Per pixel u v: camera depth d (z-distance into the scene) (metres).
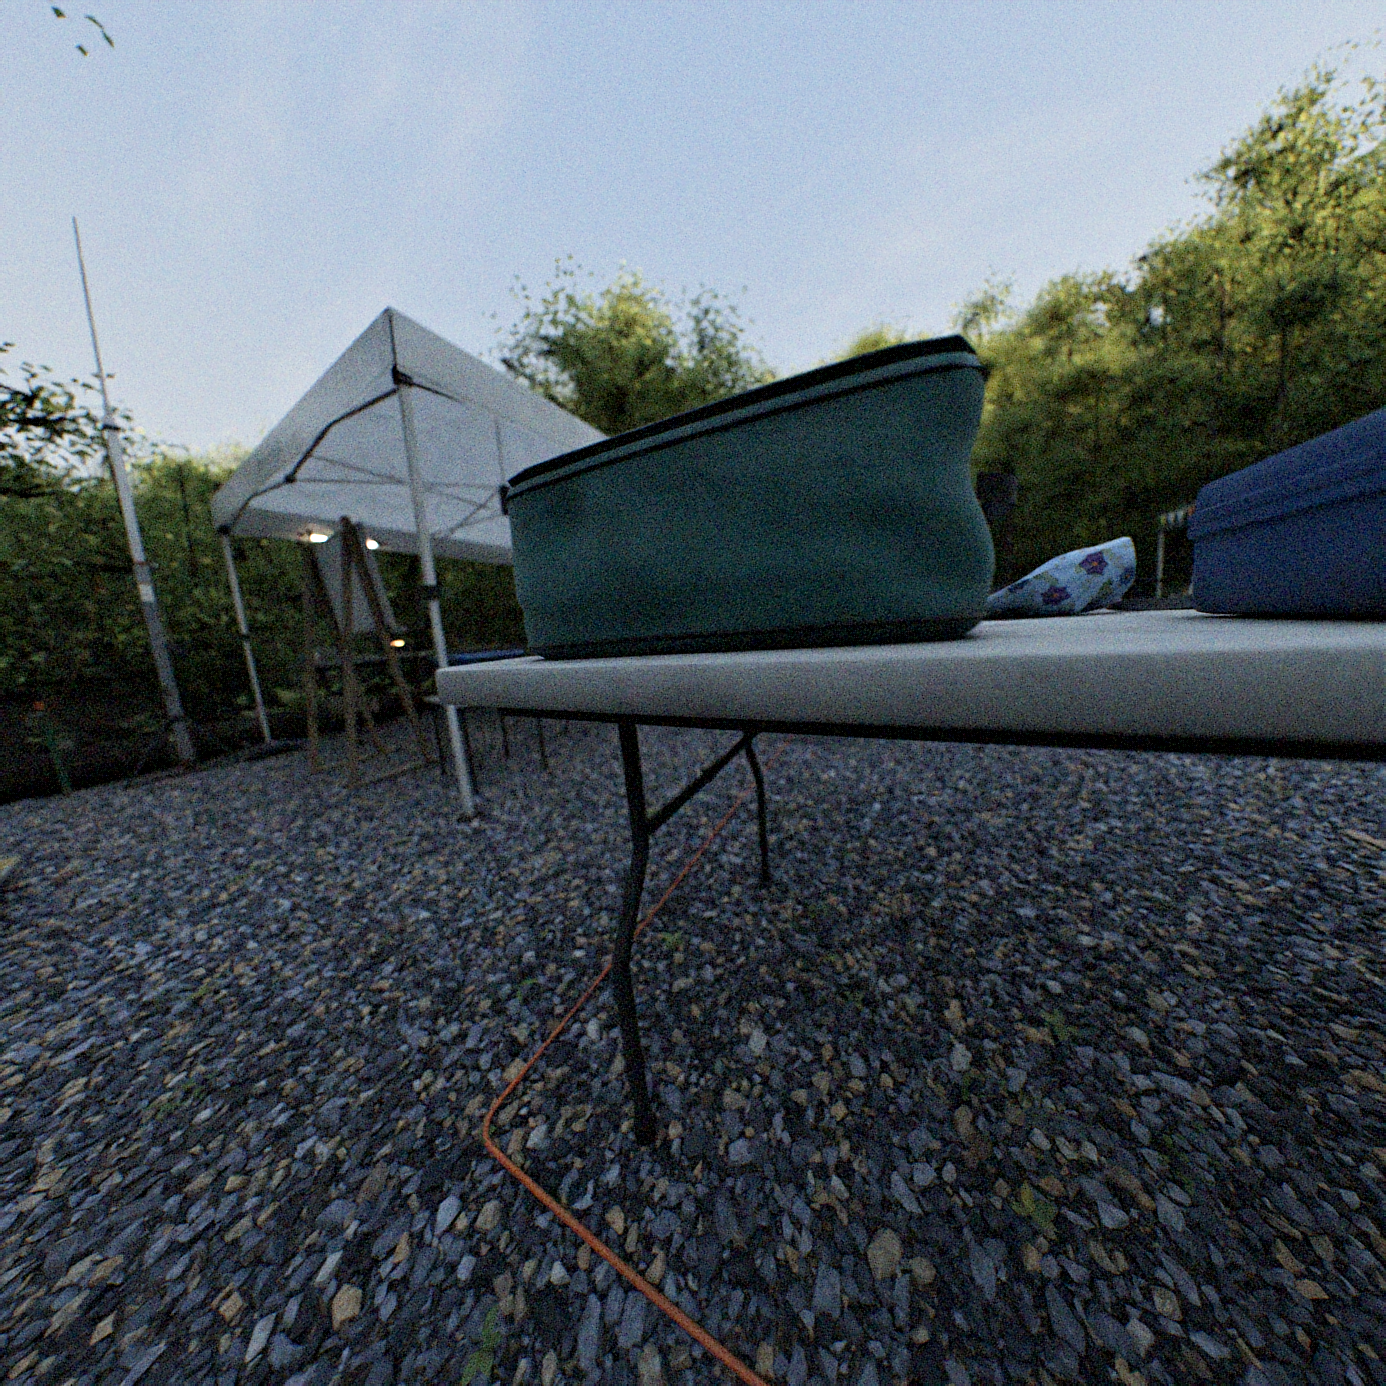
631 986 0.484
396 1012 0.730
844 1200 0.441
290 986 0.789
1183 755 1.589
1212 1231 0.375
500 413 1.689
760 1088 0.570
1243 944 0.699
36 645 6.279
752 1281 0.384
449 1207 0.448
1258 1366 0.294
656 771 1.960
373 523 3.542
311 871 1.243
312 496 2.984
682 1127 0.527
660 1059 0.624
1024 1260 0.378
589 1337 0.352
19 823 1.775
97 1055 0.642
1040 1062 0.564
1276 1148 0.432
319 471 2.854
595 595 0.370
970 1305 0.350
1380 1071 0.484
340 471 2.938
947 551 0.259
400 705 4.089
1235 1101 0.477
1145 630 0.245
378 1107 0.567
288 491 2.850
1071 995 0.656
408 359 1.341
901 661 0.214
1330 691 0.140
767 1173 0.470
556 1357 0.341
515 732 3.048
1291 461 0.232
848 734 0.295
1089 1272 0.363
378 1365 0.334
